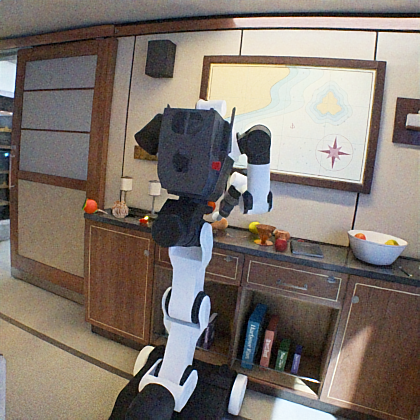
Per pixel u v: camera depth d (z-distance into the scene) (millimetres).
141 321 1813
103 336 2027
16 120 2483
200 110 1069
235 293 1963
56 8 1873
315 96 1658
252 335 1647
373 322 1343
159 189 1904
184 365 1294
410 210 1551
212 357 1753
